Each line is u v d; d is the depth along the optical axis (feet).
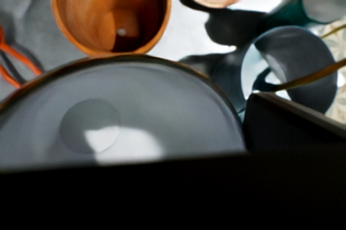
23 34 1.252
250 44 0.938
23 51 1.252
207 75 1.354
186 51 1.341
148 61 0.218
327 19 0.970
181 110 0.372
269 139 0.257
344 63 0.688
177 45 1.336
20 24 1.250
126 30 1.290
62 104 0.402
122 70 0.328
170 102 0.378
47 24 1.264
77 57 1.280
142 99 0.428
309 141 0.201
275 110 0.249
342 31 4.501
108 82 0.406
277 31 0.991
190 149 0.394
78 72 0.199
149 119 0.449
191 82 0.262
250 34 1.379
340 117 4.503
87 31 1.129
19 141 0.342
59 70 0.191
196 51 1.347
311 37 0.975
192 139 0.385
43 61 1.263
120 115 0.460
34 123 0.374
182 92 0.325
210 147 0.356
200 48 1.349
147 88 0.386
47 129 0.401
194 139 0.381
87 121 0.445
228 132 0.308
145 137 0.464
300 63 1.155
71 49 1.277
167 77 0.293
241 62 0.929
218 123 0.314
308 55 1.077
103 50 1.100
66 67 0.193
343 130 0.190
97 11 1.208
